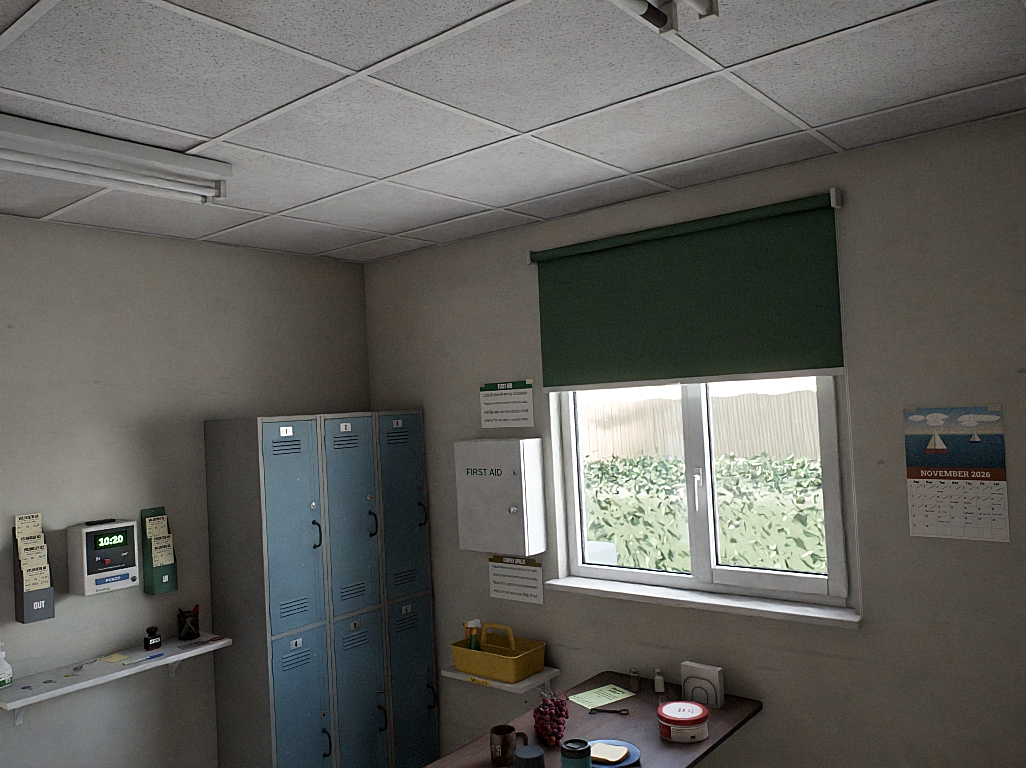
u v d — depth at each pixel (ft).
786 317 9.072
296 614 10.715
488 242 11.929
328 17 5.141
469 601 12.265
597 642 10.806
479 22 5.305
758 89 6.779
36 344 9.655
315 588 10.973
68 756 9.669
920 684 8.305
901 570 8.405
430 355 12.722
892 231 8.417
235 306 11.758
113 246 10.434
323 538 11.123
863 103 7.232
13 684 9.073
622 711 9.221
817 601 9.190
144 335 10.684
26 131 6.524
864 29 5.741
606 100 6.839
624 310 10.408
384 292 13.380
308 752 10.737
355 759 11.331
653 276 10.145
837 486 8.963
